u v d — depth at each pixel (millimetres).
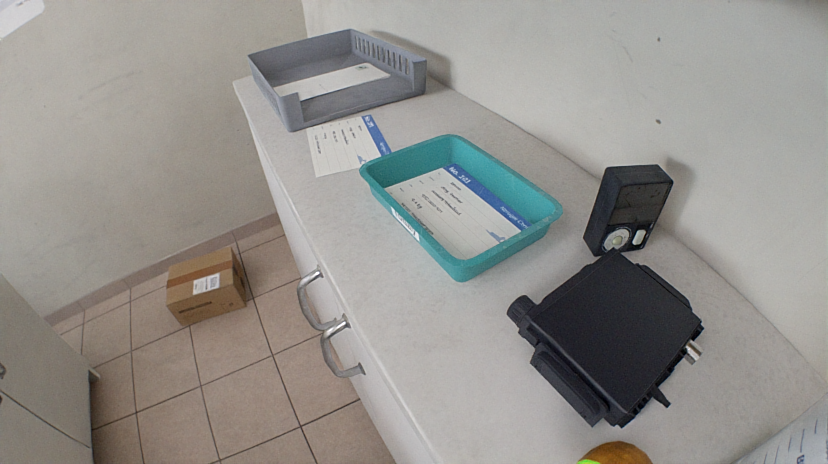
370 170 421
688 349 237
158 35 1021
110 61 974
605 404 214
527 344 290
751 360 247
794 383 220
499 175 409
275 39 1260
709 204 311
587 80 394
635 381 219
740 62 222
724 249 309
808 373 222
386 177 438
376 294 335
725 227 301
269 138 558
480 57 548
